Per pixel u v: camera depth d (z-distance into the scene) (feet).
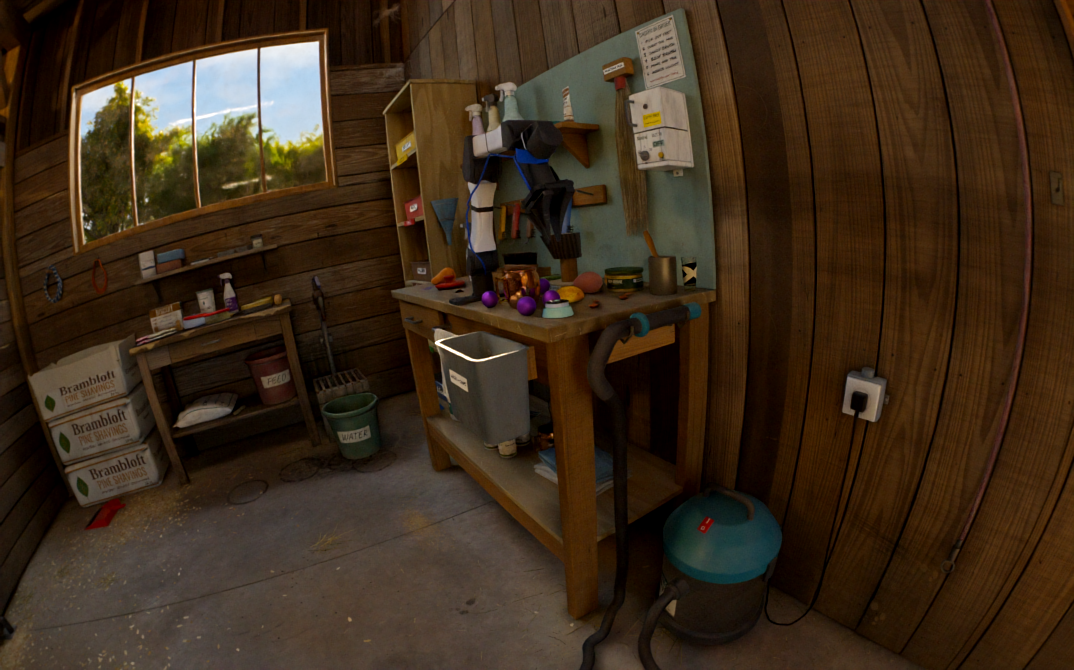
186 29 5.715
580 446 3.265
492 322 3.455
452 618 3.960
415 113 5.743
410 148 6.460
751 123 2.798
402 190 7.433
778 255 3.003
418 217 6.515
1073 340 1.070
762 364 3.400
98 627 3.038
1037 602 1.193
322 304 8.164
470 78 6.160
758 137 2.796
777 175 2.781
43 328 5.423
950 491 2.022
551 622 3.821
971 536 1.840
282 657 3.339
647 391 4.770
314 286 8.802
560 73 4.366
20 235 4.584
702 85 3.031
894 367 2.357
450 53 6.486
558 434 3.211
